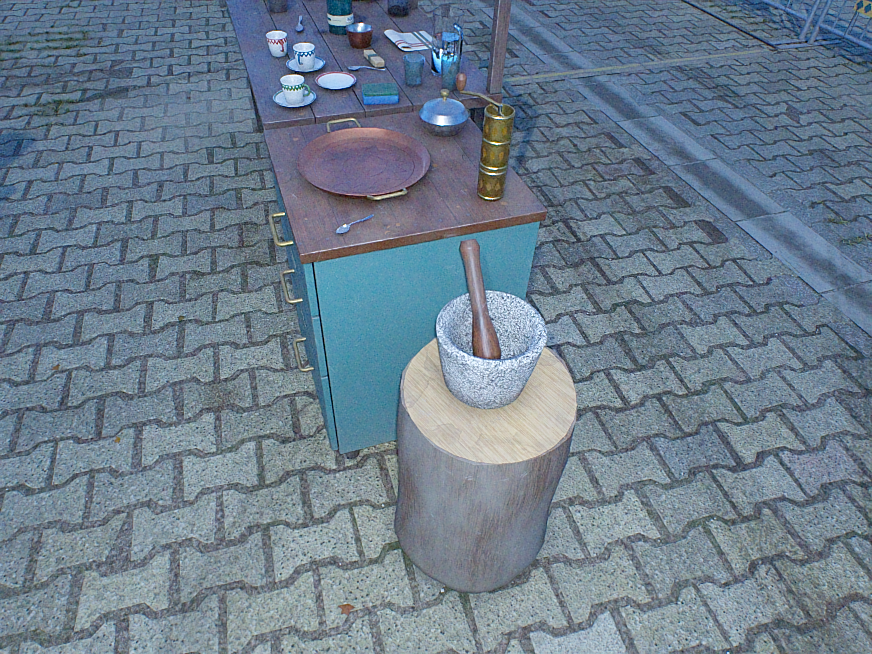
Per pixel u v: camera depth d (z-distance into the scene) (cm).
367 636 138.0
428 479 118.9
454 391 116.7
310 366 181.9
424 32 199.9
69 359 195.4
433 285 132.3
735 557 154.0
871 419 187.3
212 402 184.8
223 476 166.5
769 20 460.5
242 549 152.0
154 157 288.5
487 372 106.0
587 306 221.1
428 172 136.1
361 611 142.1
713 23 451.9
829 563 153.5
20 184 268.3
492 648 137.1
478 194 128.6
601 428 181.8
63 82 346.0
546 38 420.2
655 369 199.6
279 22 203.3
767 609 144.9
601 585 147.9
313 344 141.1
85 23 414.5
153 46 388.8
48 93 335.1
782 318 219.4
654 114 337.9
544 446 111.3
